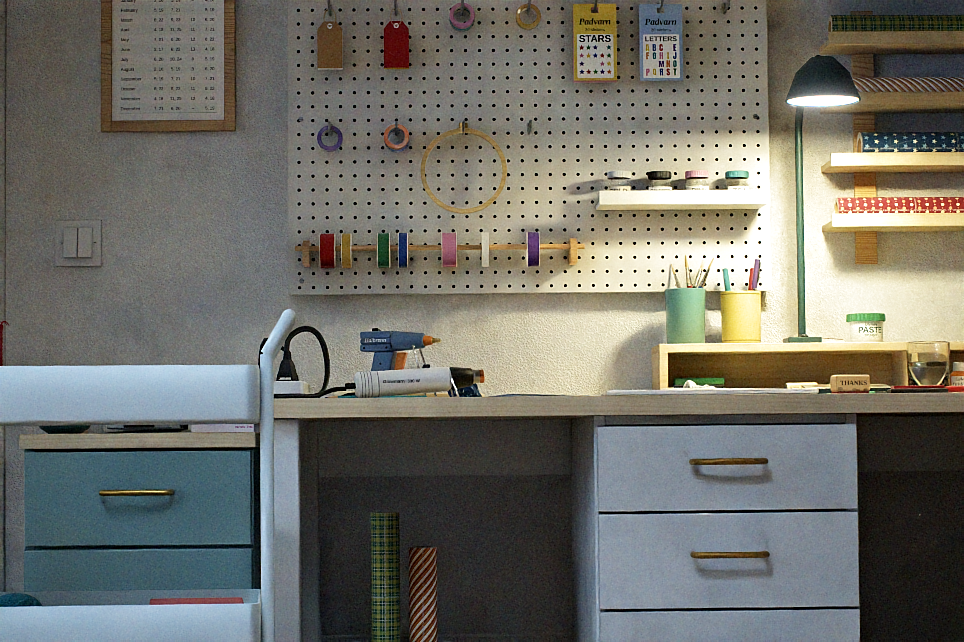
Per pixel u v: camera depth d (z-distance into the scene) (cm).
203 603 298.2
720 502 350.0
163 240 416.1
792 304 417.7
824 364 414.4
